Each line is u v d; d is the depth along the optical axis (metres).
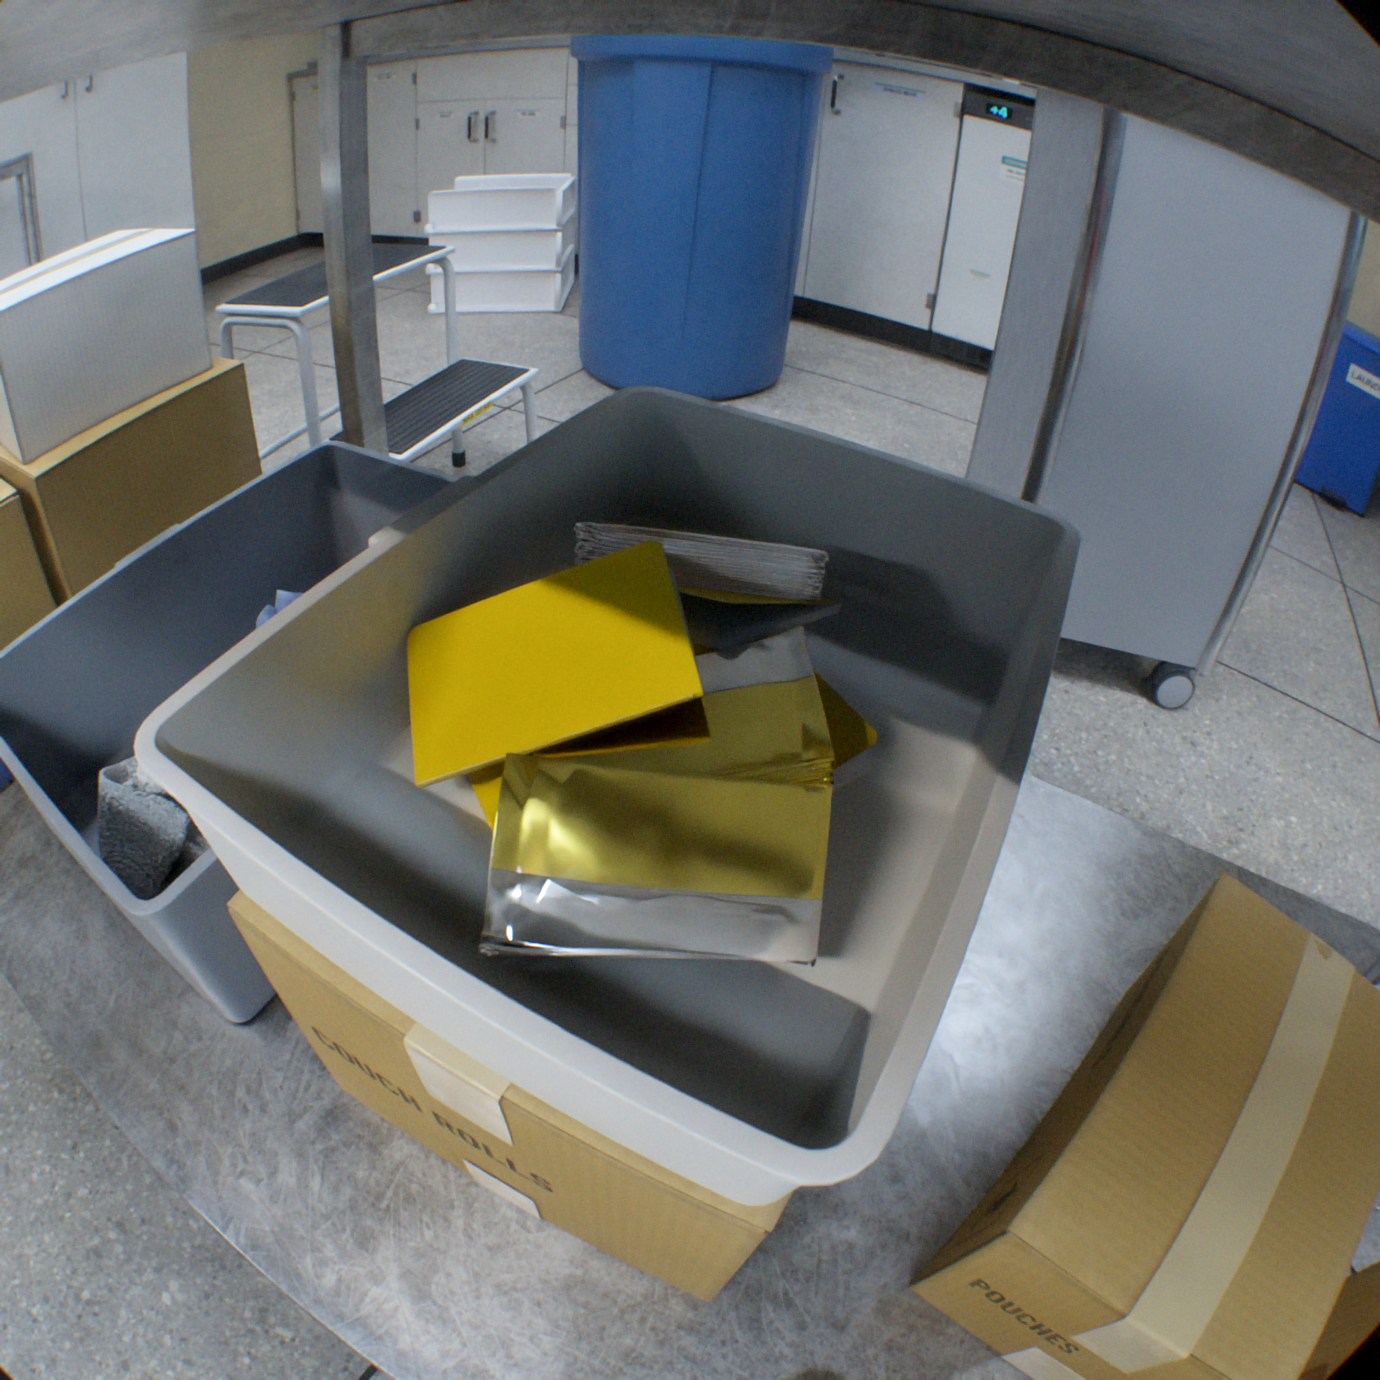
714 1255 0.320
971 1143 0.492
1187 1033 0.384
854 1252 0.436
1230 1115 0.341
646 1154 0.278
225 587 0.765
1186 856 0.683
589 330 1.917
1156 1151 0.333
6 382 0.698
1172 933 0.619
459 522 0.445
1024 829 0.706
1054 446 0.994
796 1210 0.460
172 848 0.566
